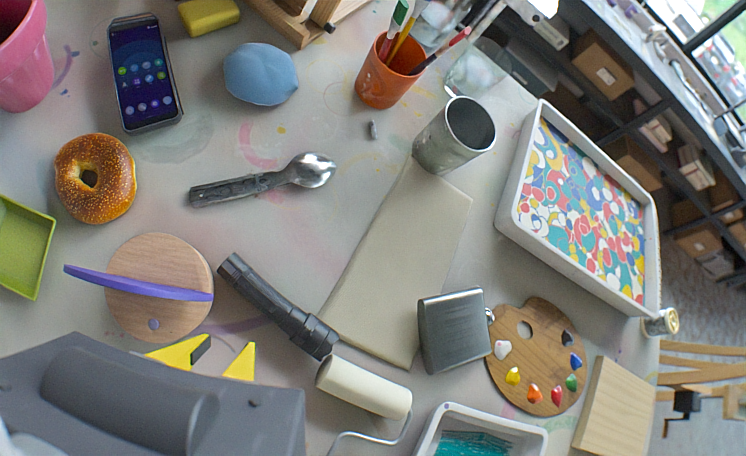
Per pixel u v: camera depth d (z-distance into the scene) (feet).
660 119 5.979
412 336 0.978
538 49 5.593
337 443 0.583
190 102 1.082
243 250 0.894
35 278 0.407
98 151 0.714
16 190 0.495
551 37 5.793
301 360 0.761
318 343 0.750
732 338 5.479
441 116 1.329
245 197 1.006
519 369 1.046
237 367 0.372
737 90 33.156
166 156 0.918
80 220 0.593
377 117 1.549
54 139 0.672
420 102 1.763
